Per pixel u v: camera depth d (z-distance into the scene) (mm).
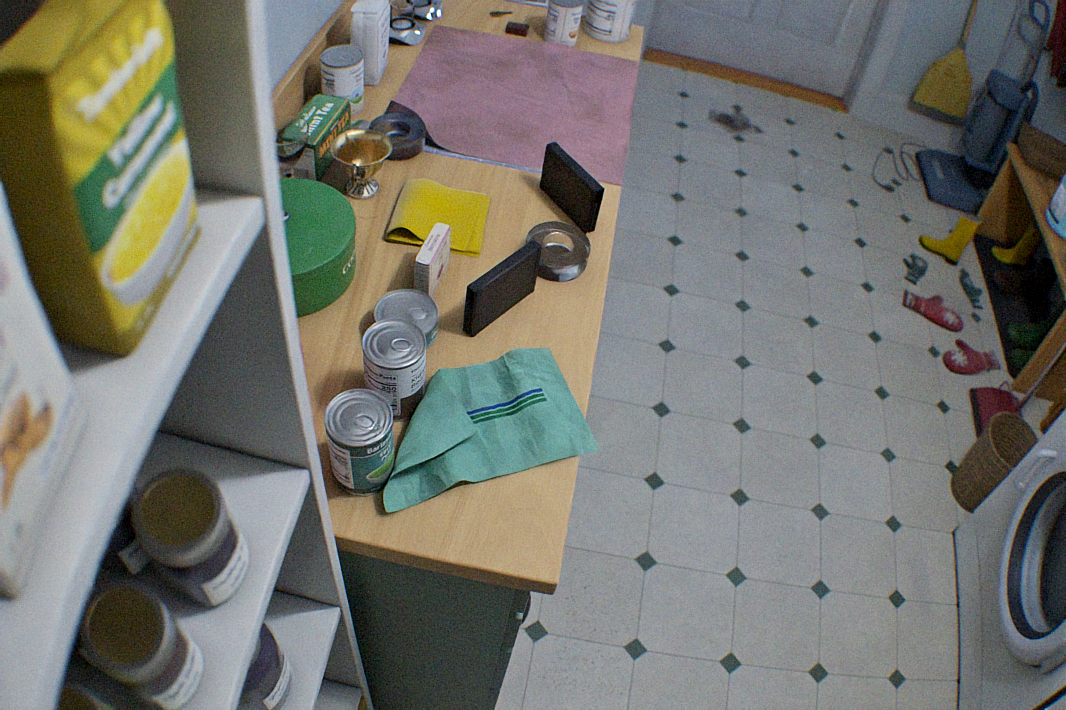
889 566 2005
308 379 1041
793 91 3399
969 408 2387
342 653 1088
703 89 3290
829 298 2599
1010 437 2092
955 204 3023
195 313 396
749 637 1849
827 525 2066
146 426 360
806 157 3088
